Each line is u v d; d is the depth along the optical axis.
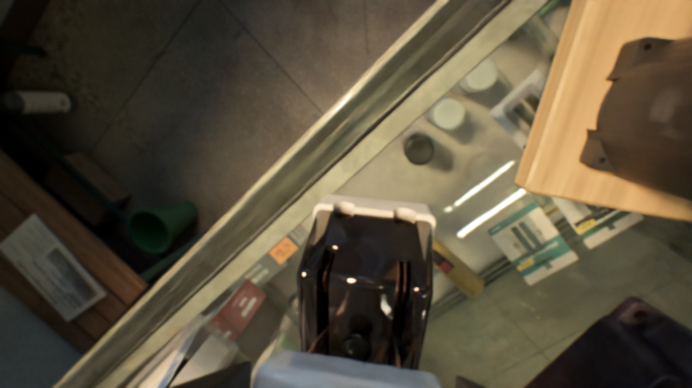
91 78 1.174
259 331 0.709
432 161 0.664
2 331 0.898
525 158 0.157
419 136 0.503
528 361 1.241
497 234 0.439
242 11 1.033
